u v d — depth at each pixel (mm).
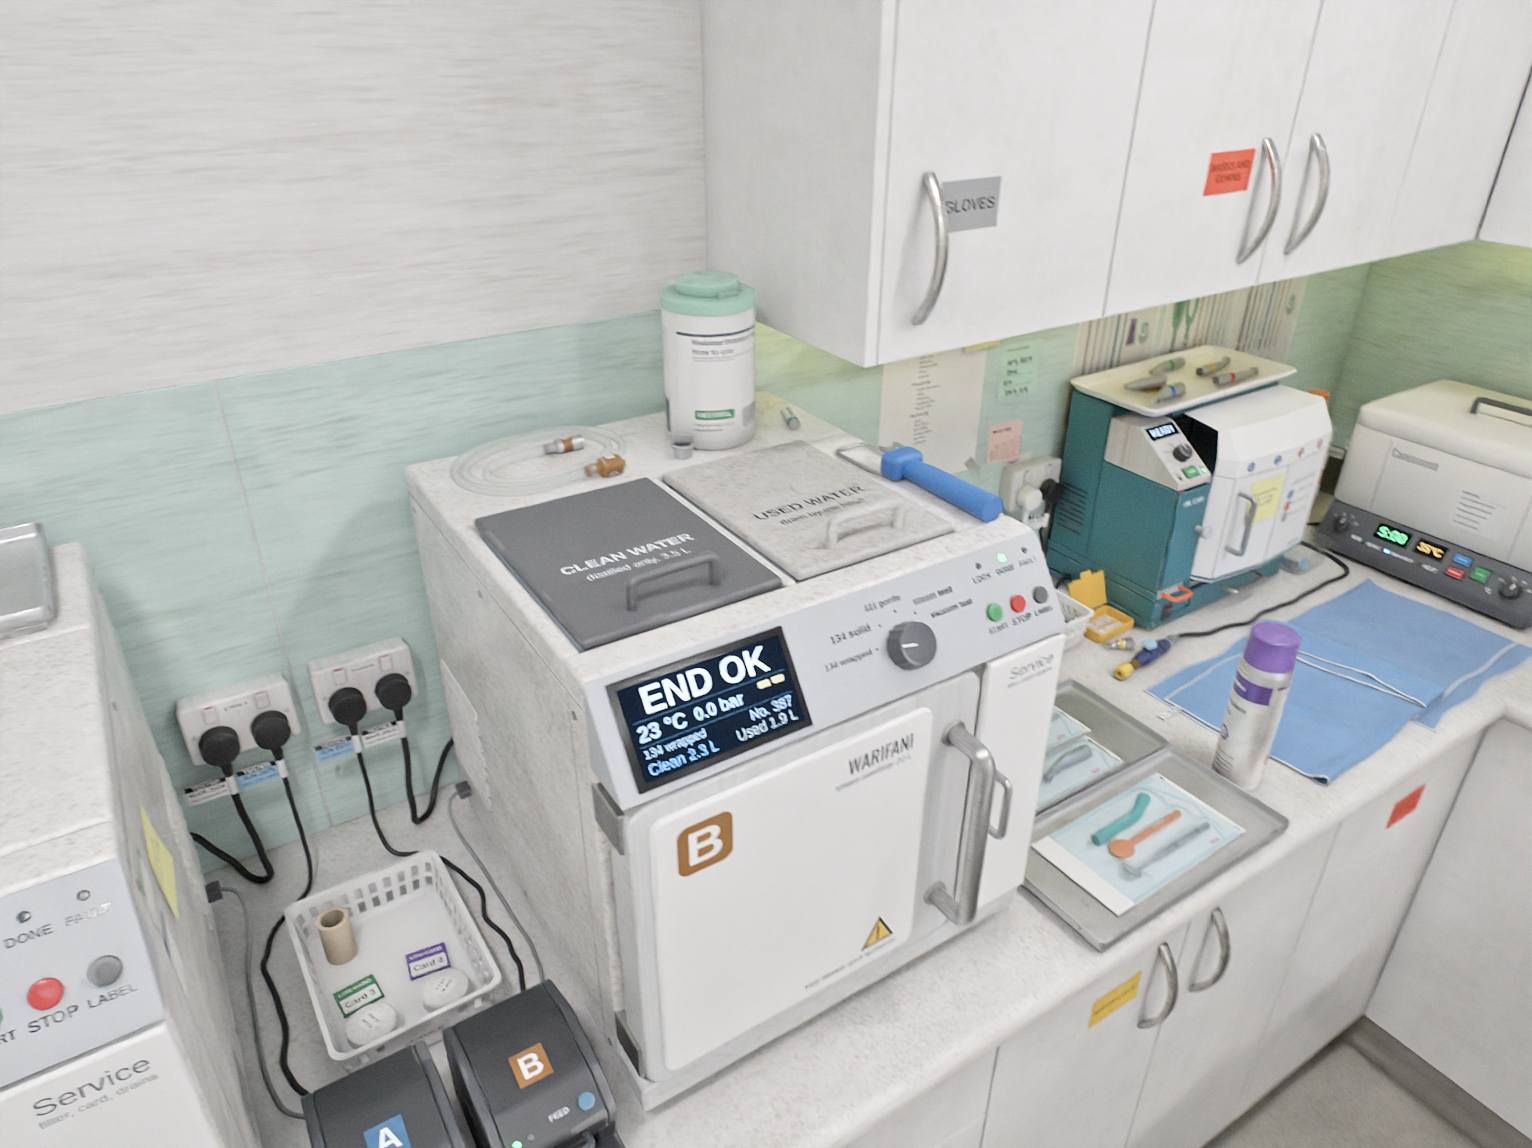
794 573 909
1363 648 1685
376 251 1071
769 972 949
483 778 1184
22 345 939
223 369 1038
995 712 982
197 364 1023
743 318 1109
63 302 943
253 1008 1077
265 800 1254
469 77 1051
